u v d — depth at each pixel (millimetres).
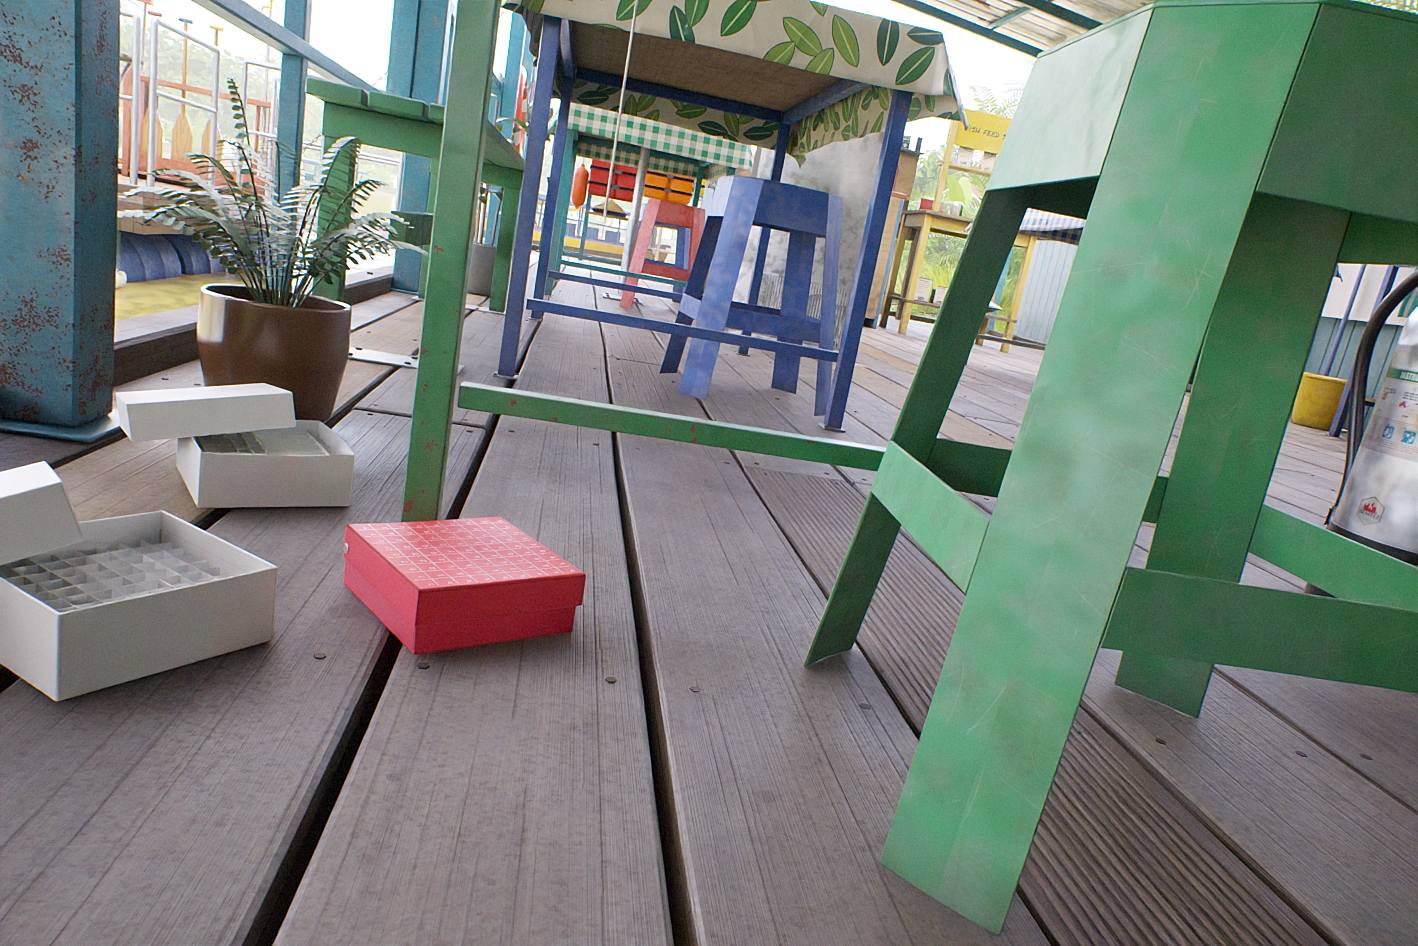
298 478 867
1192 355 432
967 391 3186
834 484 1399
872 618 877
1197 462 737
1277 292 677
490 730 566
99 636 519
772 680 704
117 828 428
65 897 385
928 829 488
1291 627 456
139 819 436
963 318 674
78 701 517
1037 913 498
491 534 759
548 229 2763
